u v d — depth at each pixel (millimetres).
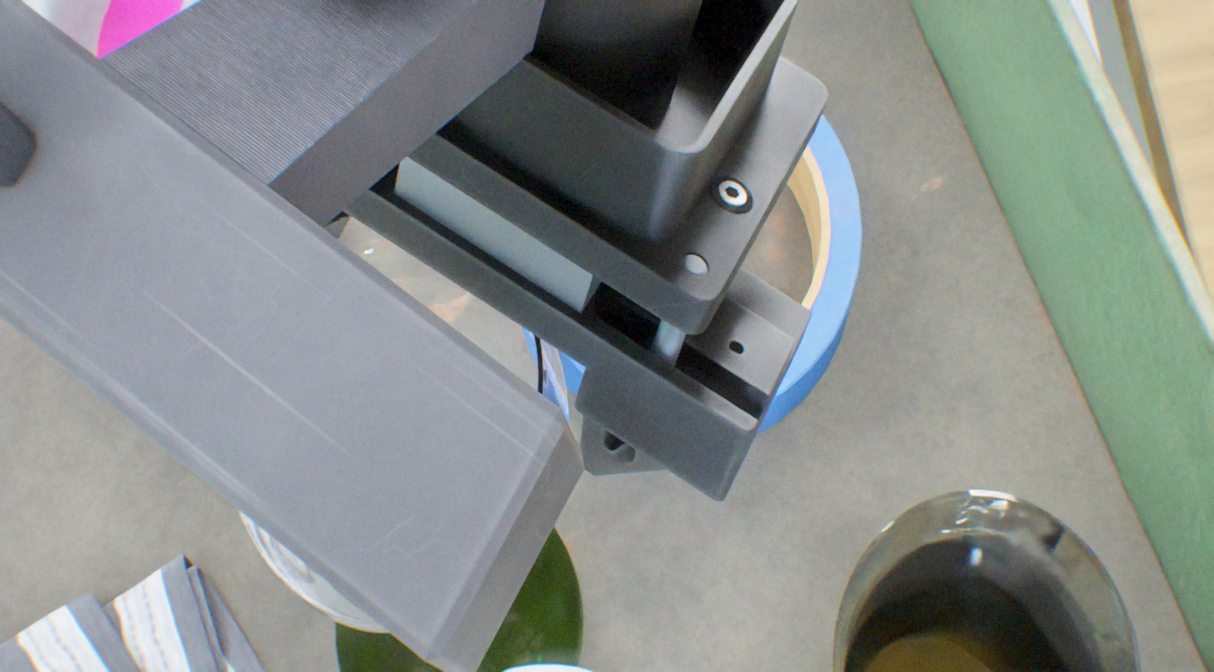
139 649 501
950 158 553
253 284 223
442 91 275
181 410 221
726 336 331
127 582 517
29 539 521
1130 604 510
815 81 359
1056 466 522
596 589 514
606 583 514
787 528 518
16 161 226
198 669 503
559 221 313
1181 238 446
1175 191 611
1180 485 480
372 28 259
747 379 325
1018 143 516
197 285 224
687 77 348
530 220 316
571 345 325
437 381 218
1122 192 459
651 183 306
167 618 503
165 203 227
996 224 546
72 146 229
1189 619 502
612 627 510
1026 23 485
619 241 312
